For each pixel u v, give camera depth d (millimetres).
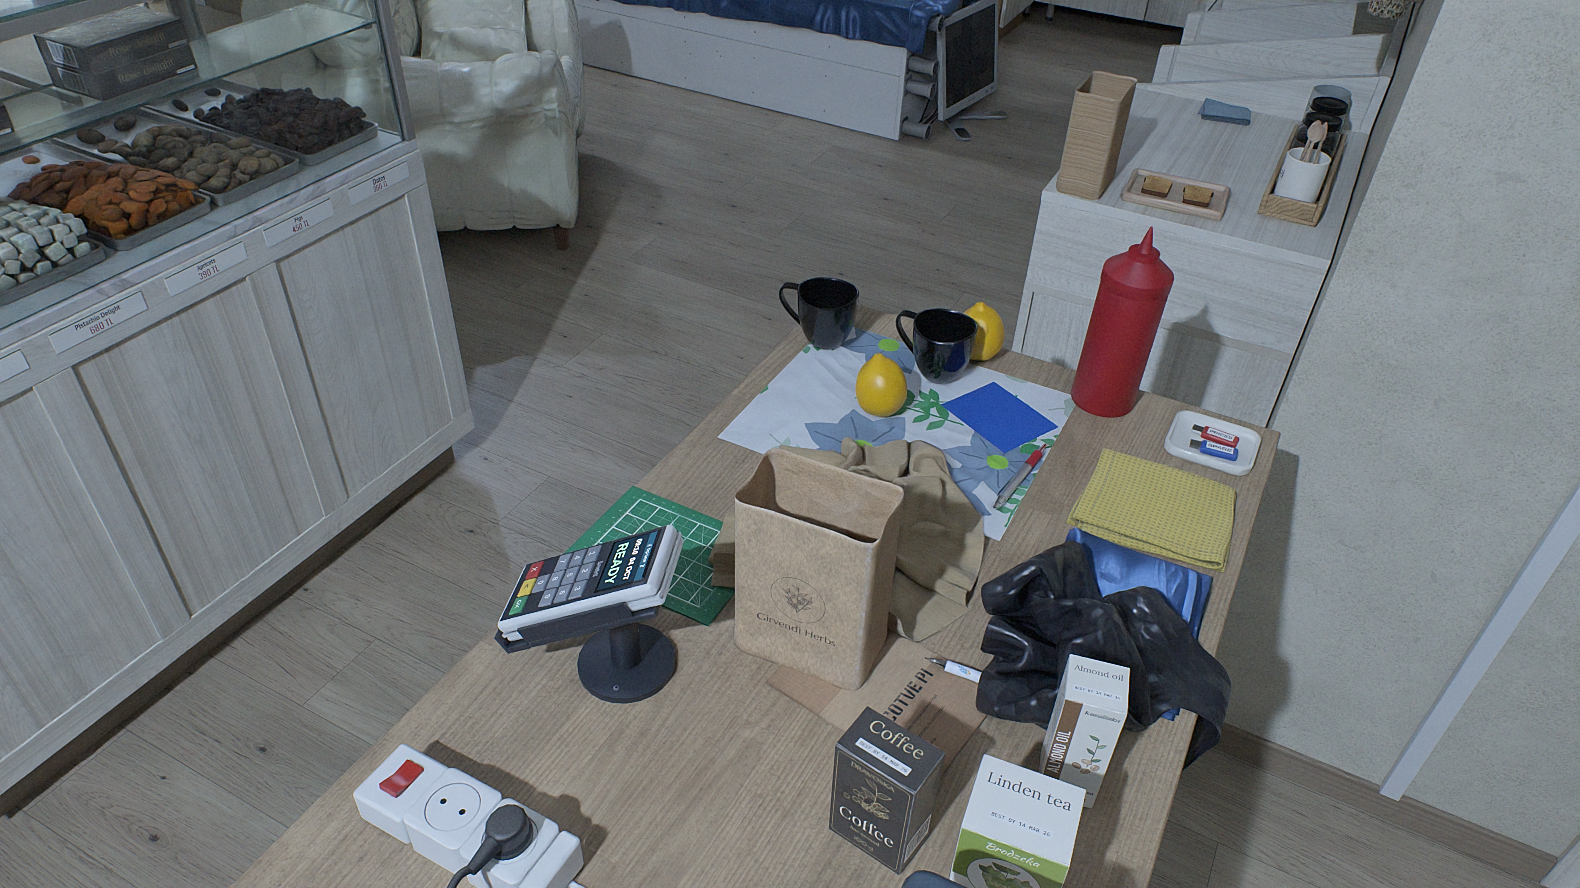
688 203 3750
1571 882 1835
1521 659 1666
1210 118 2074
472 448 2675
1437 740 1793
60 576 1758
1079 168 1767
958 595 1063
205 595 2032
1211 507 1194
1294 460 1663
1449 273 1414
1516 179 1321
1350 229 1474
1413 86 1318
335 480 2225
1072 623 969
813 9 4085
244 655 2151
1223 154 1948
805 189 3868
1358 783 1936
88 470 1734
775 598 955
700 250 3494
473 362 2961
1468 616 1668
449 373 2433
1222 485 1225
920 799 799
